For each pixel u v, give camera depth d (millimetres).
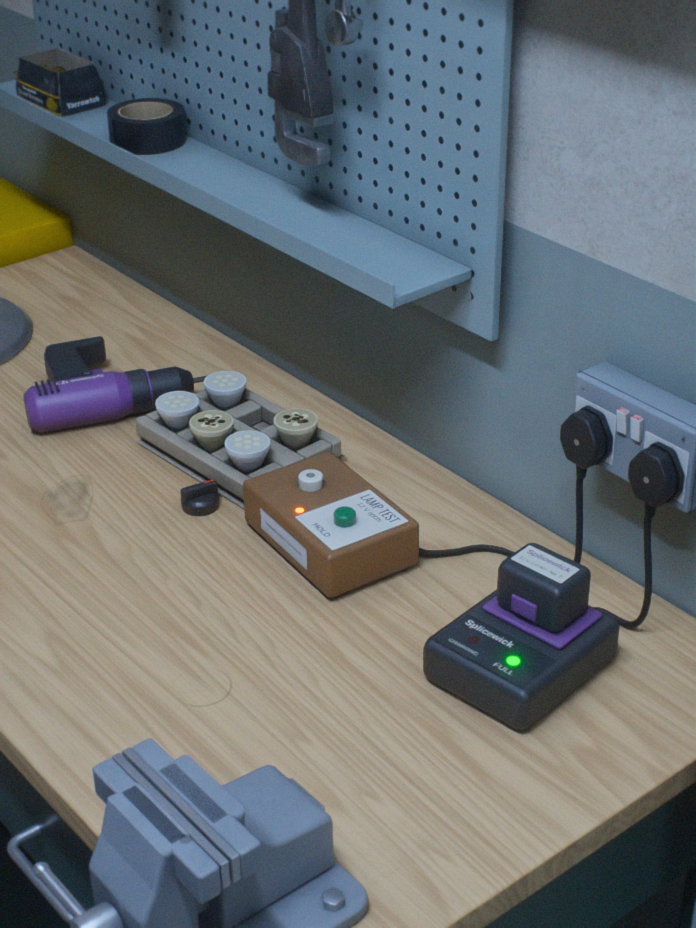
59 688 1408
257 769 1213
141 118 1866
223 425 1696
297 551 1534
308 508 1553
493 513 1646
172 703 1389
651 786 1293
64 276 2171
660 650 1446
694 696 1389
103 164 2120
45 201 2302
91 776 1310
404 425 1767
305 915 1159
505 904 1211
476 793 1287
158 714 1376
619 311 1431
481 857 1226
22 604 1518
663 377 1415
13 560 1582
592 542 1575
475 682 1353
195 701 1391
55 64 2016
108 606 1513
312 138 1669
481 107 1442
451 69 1457
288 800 1182
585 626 1389
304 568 1533
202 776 1129
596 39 1339
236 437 1674
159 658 1444
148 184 2041
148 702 1390
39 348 1984
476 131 1459
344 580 1506
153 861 1072
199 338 2003
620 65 1328
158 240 2072
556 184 1439
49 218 2249
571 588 1362
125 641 1466
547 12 1373
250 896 1144
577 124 1391
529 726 1346
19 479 1715
